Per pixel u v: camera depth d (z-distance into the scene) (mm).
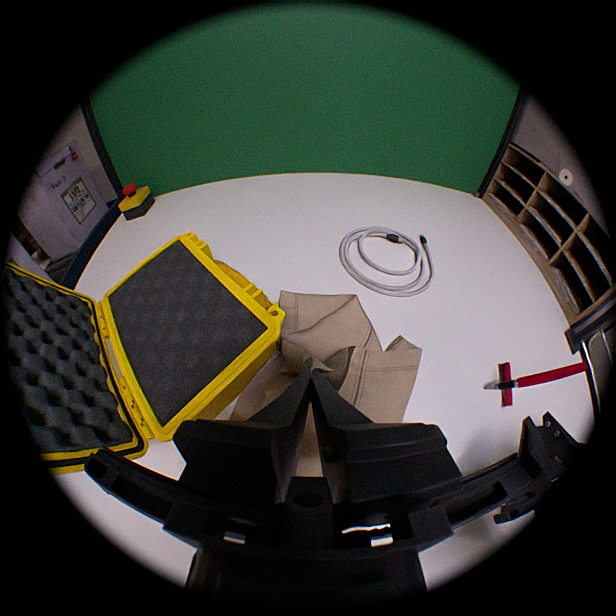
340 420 66
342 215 361
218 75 220
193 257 208
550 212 477
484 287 284
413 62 201
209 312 172
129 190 325
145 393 129
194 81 216
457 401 190
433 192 463
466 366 212
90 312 146
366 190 425
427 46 152
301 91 285
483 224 404
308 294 255
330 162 447
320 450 81
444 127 336
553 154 351
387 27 132
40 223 298
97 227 511
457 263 310
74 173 339
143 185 392
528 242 521
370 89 279
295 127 360
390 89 273
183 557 81
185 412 123
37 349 62
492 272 307
